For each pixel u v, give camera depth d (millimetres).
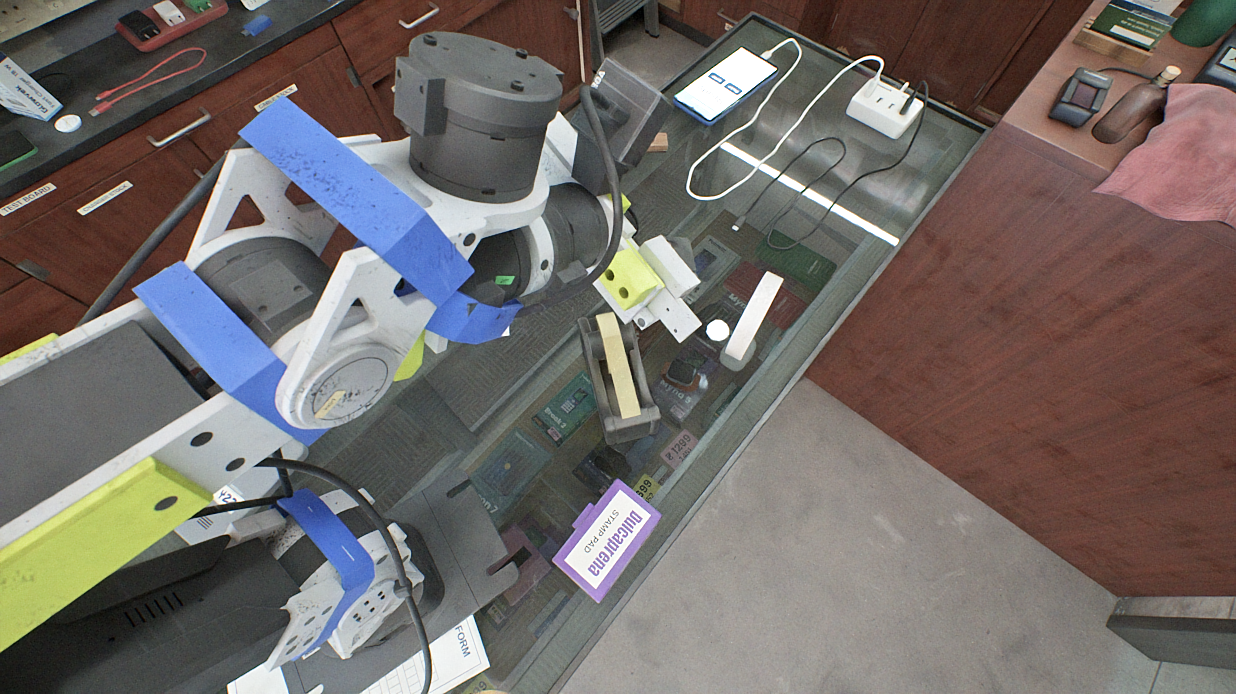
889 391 1386
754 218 713
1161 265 767
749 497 1455
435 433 579
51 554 160
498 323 288
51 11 1013
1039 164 780
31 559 156
